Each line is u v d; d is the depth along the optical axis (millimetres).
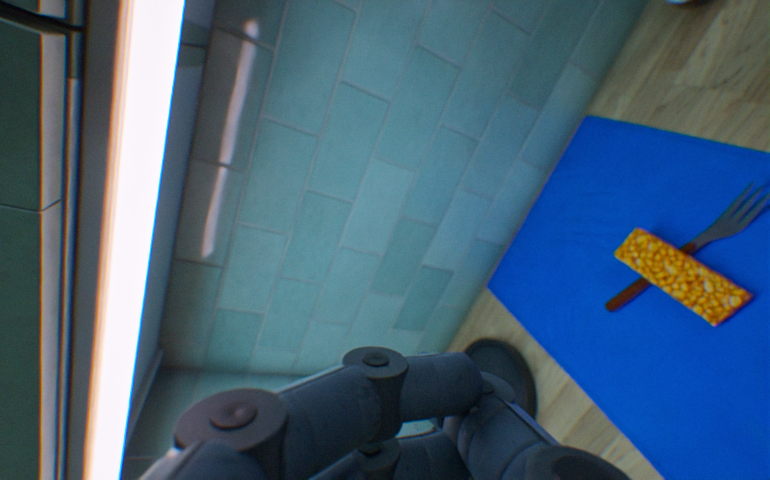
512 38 467
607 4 480
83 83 147
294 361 637
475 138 524
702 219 382
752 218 338
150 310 421
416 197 543
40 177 137
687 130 416
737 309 341
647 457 381
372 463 80
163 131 172
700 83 414
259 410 59
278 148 452
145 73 151
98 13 138
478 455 77
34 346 168
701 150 398
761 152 350
